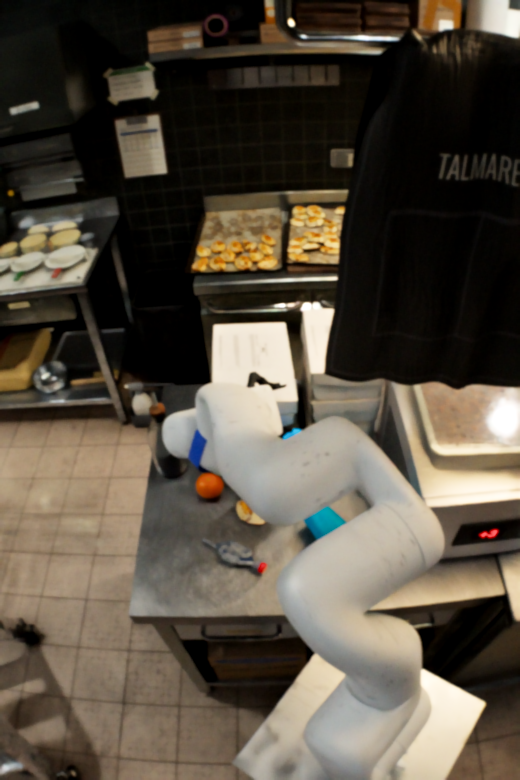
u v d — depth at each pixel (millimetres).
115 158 2204
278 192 2335
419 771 711
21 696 1598
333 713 471
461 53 332
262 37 1550
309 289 1986
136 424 2551
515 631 949
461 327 528
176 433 781
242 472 523
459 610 1049
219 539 1091
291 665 1402
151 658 1723
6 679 1643
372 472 489
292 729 791
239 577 1023
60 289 1937
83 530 2144
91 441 2525
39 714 1551
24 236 2332
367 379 595
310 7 1427
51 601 1894
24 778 1368
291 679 1480
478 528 902
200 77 1942
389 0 1673
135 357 2992
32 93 1643
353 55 1865
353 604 419
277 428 942
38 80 1608
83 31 1748
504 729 1418
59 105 1692
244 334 1200
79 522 2175
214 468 741
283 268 1996
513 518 892
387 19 1470
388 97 360
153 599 993
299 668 1431
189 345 2447
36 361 2583
